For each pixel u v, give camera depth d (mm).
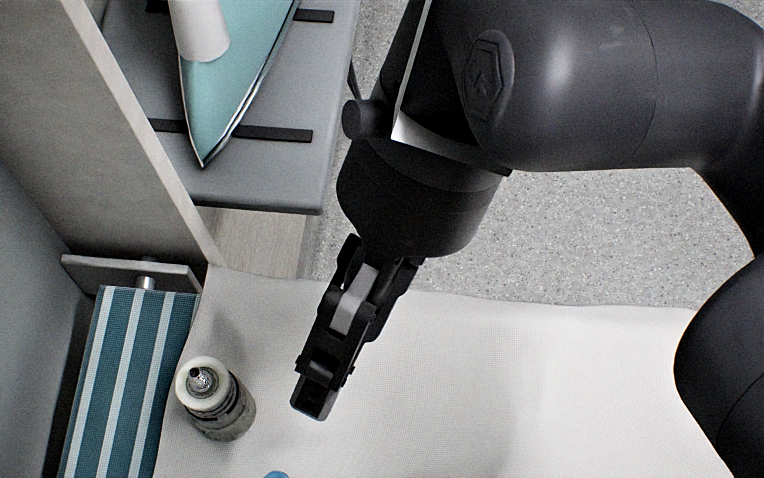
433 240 752
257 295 1067
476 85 626
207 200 1107
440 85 697
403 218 743
